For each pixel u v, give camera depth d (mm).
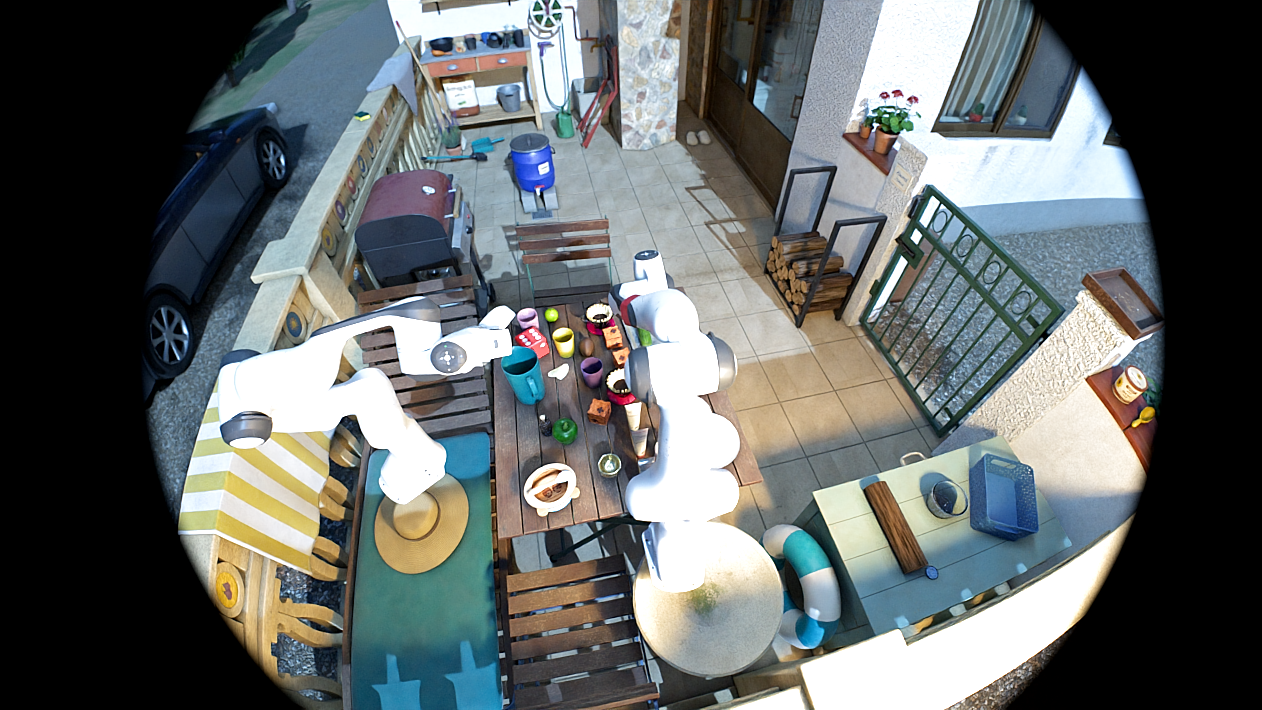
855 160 2408
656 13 3393
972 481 1536
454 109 4324
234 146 3730
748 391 2455
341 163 2218
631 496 955
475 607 1437
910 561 1327
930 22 2013
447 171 4010
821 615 1395
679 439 800
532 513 1291
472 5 3881
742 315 2838
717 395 1567
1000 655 831
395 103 3177
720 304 2897
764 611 1218
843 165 2525
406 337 898
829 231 2802
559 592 1383
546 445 1435
